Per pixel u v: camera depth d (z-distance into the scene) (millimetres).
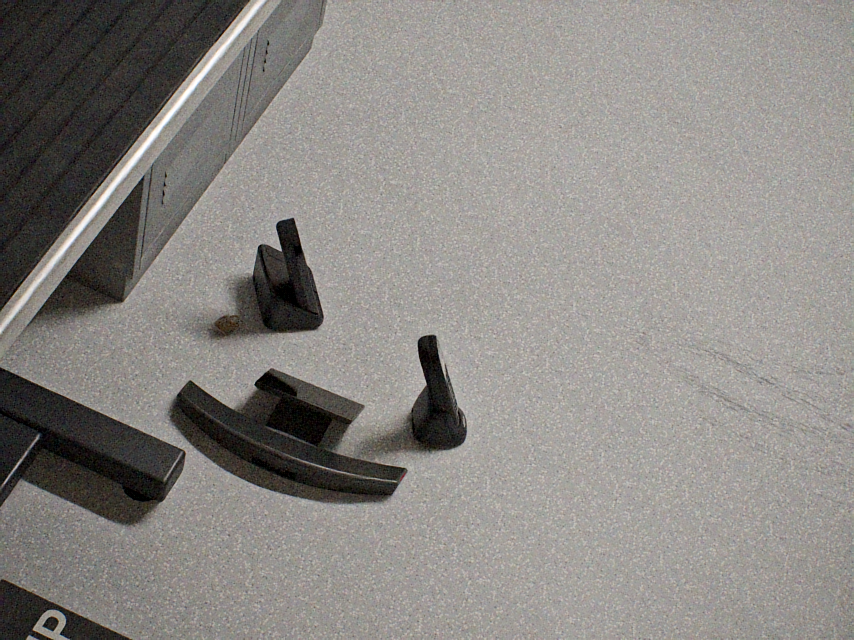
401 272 2623
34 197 1403
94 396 2377
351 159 2761
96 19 1554
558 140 2873
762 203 2861
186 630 2168
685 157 2901
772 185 2894
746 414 2557
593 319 2628
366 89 2874
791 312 2709
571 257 2704
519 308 2617
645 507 2415
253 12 1604
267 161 2727
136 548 2233
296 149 2755
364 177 2740
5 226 1378
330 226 2659
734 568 2372
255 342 2488
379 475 2339
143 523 2259
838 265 2797
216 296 2531
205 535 2264
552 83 2964
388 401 2460
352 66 2905
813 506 2466
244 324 2506
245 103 2636
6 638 1952
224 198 2659
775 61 3112
